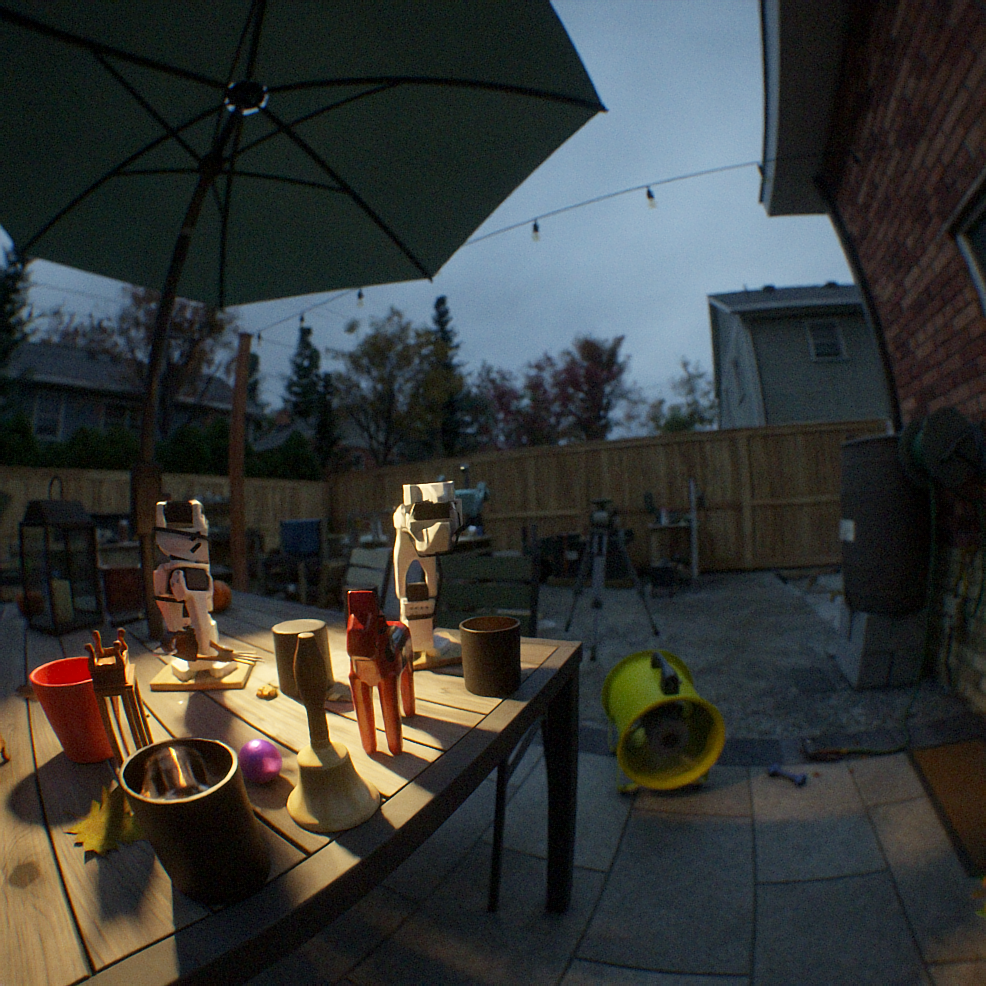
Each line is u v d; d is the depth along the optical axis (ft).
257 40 1.650
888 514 4.330
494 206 4.026
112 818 0.542
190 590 1.147
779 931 1.330
